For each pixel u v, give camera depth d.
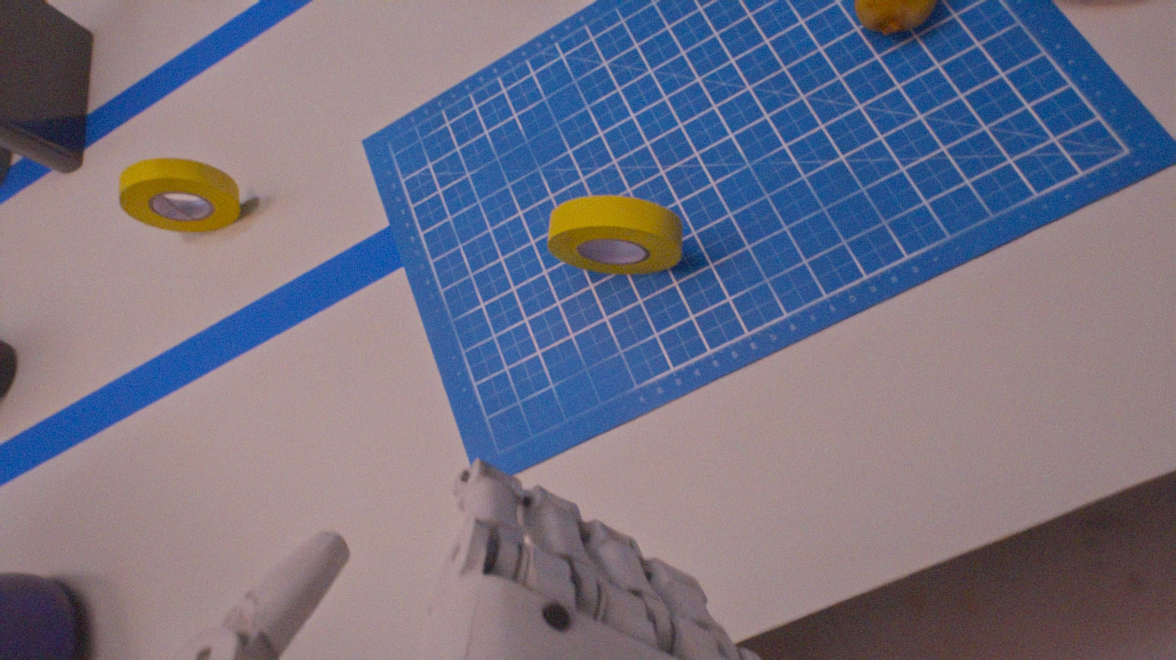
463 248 0.461
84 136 0.617
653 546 0.380
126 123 0.606
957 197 0.372
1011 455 0.338
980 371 0.351
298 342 0.489
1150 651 0.848
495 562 0.131
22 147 0.569
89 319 0.560
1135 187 0.349
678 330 0.402
